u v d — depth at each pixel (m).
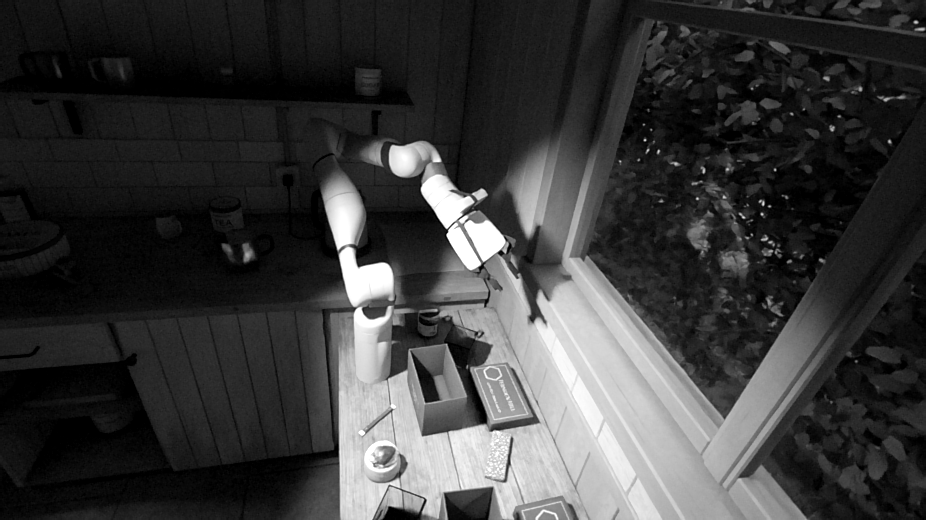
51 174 1.529
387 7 1.506
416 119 1.739
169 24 1.389
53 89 1.275
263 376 1.502
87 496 1.633
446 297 1.476
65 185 1.559
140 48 1.405
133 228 1.599
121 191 1.614
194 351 1.383
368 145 1.033
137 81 1.434
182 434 1.560
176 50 1.431
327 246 1.573
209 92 1.403
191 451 1.617
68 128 1.477
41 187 1.543
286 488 1.739
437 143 1.811
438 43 1.606
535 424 1.100
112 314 1.230
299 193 1.779
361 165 1.776
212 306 1.293
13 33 1.306
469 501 0.846
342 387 1.134
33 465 1.597
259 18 1.438
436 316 1.280
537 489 0.957
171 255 1.486
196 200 1.697
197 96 1.351
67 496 1.623
